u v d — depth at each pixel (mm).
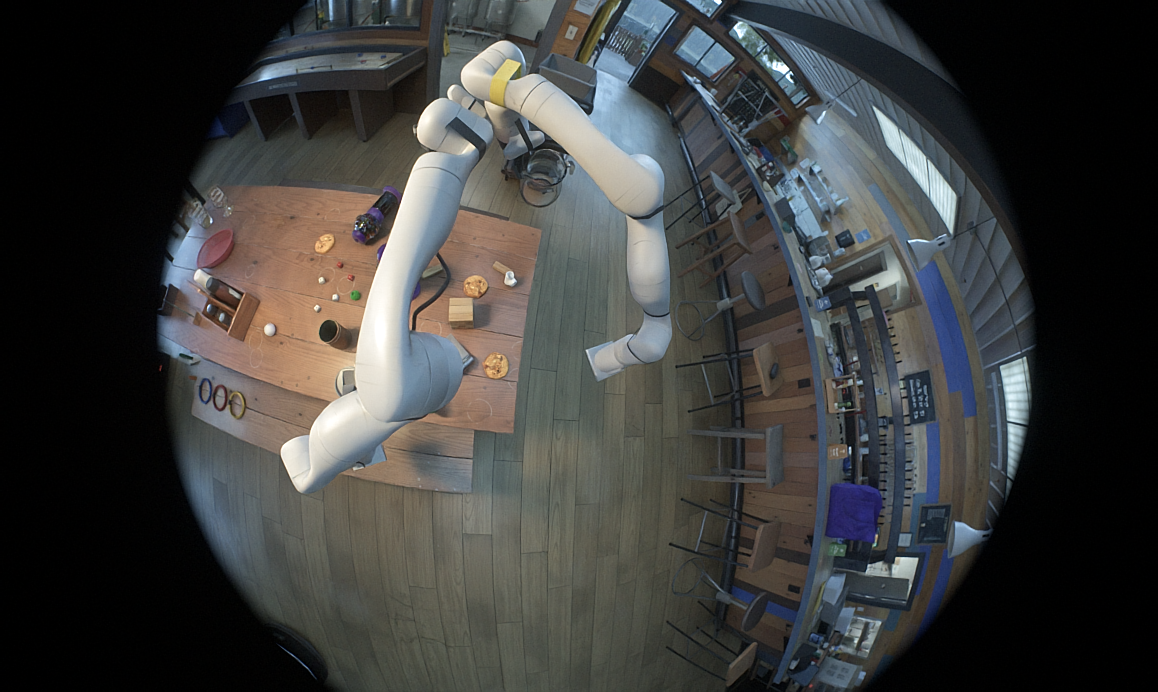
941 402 1393
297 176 925
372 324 169
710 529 1799
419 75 1203
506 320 812
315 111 840
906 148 1125
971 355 1015
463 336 732
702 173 3171
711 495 1904
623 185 327
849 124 2541
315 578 476
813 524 1192
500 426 711
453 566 958
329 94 870
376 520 851
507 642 860
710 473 1962
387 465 707
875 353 2569
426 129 192
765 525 1114
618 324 1938
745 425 2095
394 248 181
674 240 2611
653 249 454
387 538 843
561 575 1202
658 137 3492
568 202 2076
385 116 1331
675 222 2494
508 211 1776
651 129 3504
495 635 856
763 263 2177
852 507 914
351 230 606
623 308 2004
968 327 1080
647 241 450
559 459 1458
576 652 984
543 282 1749
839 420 1430
